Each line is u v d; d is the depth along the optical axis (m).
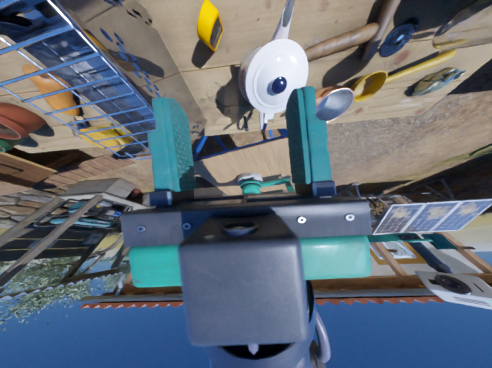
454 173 2.226
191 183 0.074
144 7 0.198
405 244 3.600
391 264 2.137
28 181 0.874
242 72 0.242
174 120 0.062
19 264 1.020
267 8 0.203
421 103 0.360
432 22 0.224
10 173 0.812
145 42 0.182
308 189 0.063
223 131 0.420
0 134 0.321
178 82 0.255
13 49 0.119
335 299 1.672
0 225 1.347
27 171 0.875
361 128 1.230
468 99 1.008
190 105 0.290
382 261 3.352
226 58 0.256
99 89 0.254
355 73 0.288
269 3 0.199
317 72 0.283
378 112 0.380
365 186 2.606
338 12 0.210
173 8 0.199
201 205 0.056
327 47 0.233
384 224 2.094
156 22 0.211
